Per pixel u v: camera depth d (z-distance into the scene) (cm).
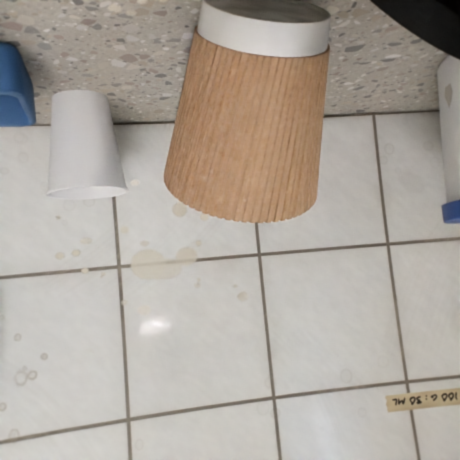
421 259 65.0
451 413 63.6
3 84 38.5
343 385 61.6
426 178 66.2
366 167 64.9
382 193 64.9
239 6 32.5
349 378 61.8
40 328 56.1
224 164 32.4
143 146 60.0
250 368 59.8
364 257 63.7
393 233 64.7
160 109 56.3
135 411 57.1
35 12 35.7
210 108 31.8
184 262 59.5
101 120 49.5
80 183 47.4
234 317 60.0
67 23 37.3
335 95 57.3
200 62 31.7
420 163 66.2
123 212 58.9
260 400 59.6
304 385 60.7
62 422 55.7
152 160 60.1
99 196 54.0
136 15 36.9
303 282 62.0
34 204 57.2
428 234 65.5
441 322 64.6
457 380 64.2
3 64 38.7
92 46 40.9
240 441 58.8
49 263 56.9
